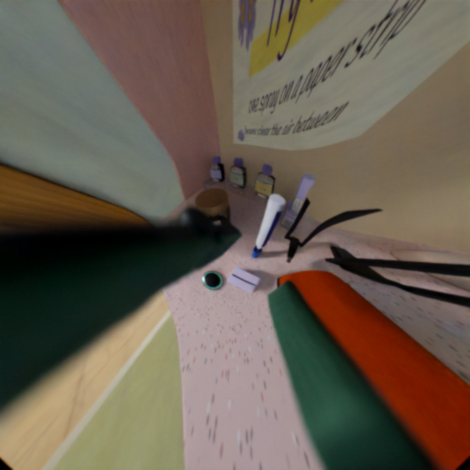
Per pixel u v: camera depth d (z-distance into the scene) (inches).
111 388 23.88
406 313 6.17
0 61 5.39
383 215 8.26
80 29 5.71
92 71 6.04
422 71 5.73
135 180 7.21
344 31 5.87
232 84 8.08
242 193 13.77
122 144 6.56
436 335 5.92
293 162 8.26
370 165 6.92
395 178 7.07
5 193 5.78
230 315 5.20
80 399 24.29
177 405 21.92
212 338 4.79
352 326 5.09
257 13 6.79
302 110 6.70
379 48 5.75
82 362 26.27
